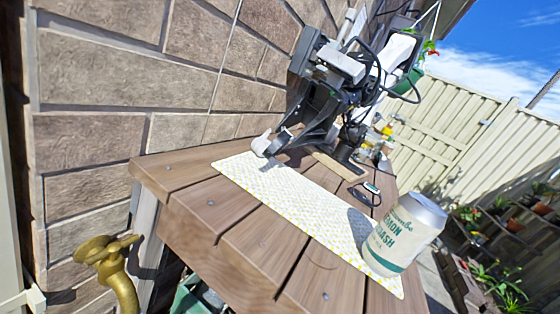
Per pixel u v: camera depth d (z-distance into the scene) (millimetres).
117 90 258
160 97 312
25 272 326
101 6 208
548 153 2357
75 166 262
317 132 392
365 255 317
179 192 297
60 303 355
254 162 468
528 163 2438
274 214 343
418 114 2791
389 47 528
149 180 304
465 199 2766
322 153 737
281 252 278
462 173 2734
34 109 208
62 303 359
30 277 323
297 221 344
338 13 691
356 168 711
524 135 2416
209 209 292
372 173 831
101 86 242
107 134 274
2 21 199
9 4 196
